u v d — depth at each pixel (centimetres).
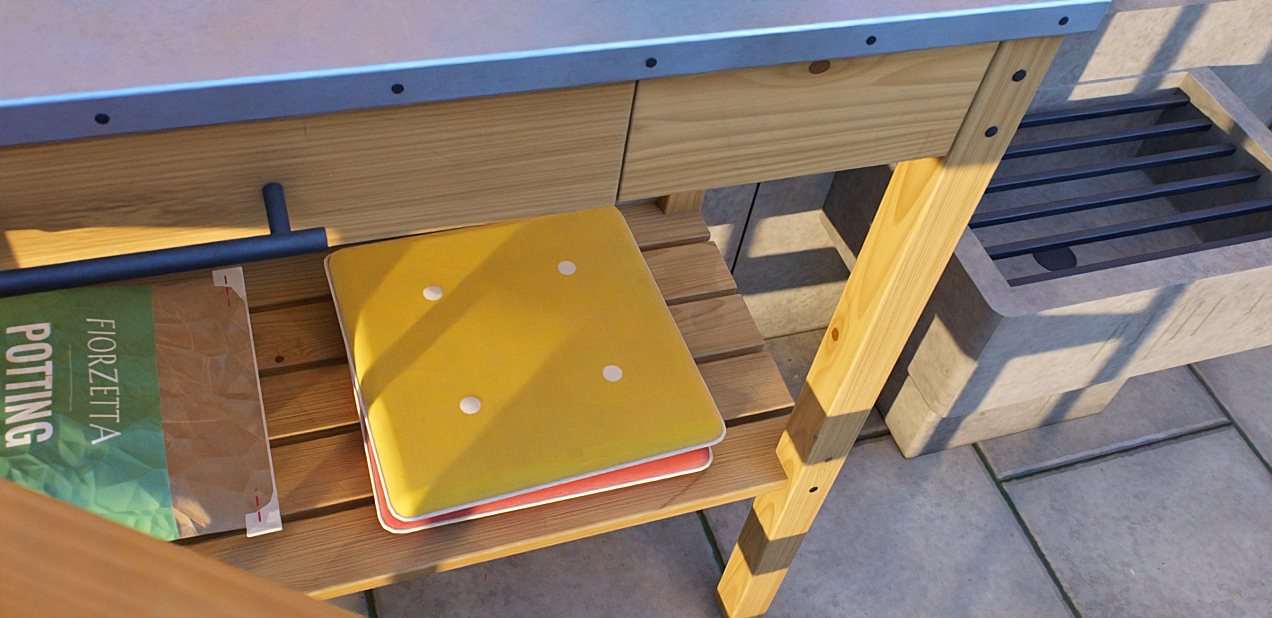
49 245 52.8
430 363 97.5
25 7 49.4
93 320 91.4
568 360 99.8
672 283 117.3
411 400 94.7
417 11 53.2
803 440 99.1
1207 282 115.4
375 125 53.7
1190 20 131.9
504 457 92.4
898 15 58.9
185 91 47.8
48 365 87.4
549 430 94.8
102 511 82.7
